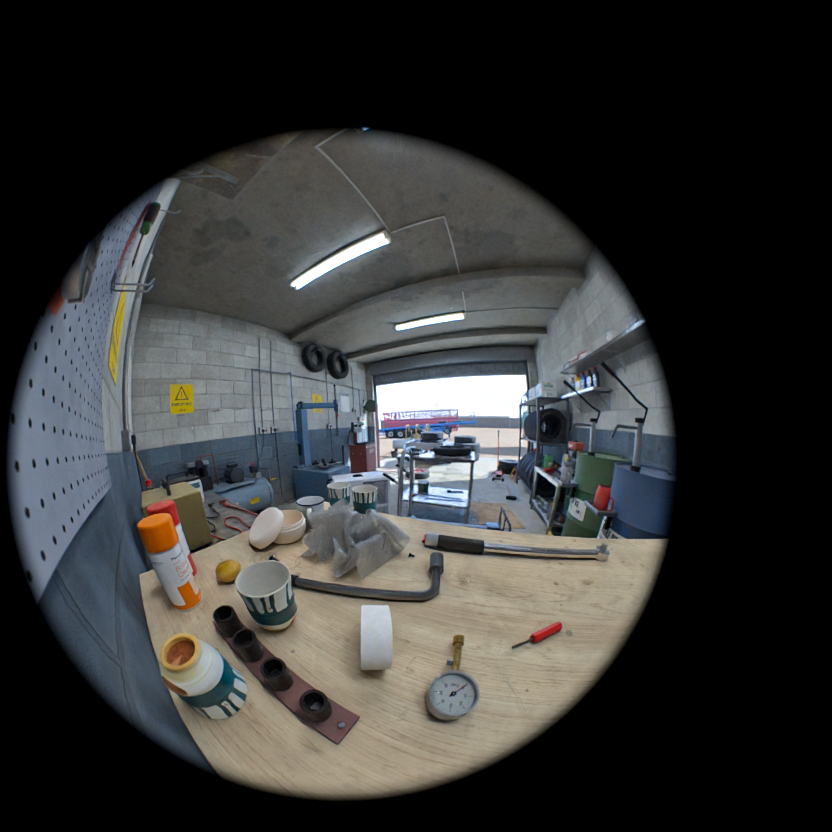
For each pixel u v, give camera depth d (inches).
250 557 16.98
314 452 153.15
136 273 15.13
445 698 4.14
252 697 4.94
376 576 14.14
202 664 4.12
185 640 4.84
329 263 55.44
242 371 99.25
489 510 91.66
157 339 58.61
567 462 58.20
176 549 9.73
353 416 194.91
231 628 8.09
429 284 66.20
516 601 8.49
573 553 9.35
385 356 181.82
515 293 57.50
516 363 123.19
